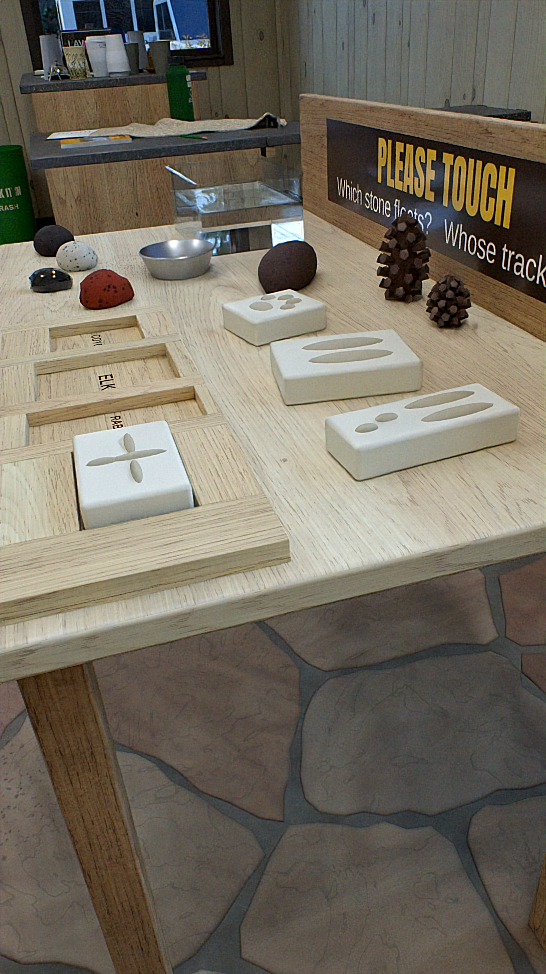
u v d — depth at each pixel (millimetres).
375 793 1132
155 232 1328
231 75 4681
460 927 956
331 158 1237
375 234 1125
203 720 1273
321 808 1115
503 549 490
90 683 486
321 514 513
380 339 714
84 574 440
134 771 1191
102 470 515
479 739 1207
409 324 835
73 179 2107
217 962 939
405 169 987
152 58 2801
